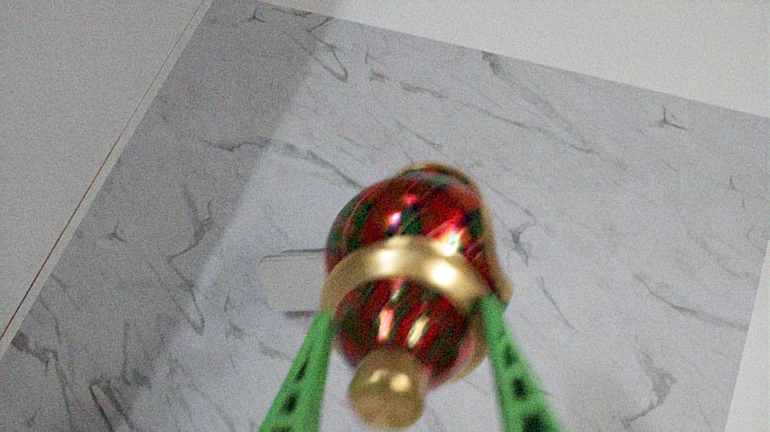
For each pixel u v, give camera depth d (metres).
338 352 0.177
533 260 0.571
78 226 0.706
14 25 0.565
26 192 0.643
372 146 0.659
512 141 0.624
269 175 0.674
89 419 0.607
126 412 0.601
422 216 0.174
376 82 0.691
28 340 0.660
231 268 0.639
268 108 0.711
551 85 0.640
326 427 0.552
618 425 0.500
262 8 0.778
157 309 0.639
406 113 0.666
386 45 0.709
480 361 0.169
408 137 0.653
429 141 0.646
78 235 0.701
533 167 0.608
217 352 0.605
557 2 0.683
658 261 0.545
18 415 0.626
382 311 0.149
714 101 0.595
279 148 0.685
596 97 0.623
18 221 0.645
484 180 0.614
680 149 0.581
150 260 0.665
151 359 0.618
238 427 0.570
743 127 0.575
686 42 0.628
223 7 0.794
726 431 0.483
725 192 0.555
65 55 0.632
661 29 0.640
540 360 0.534
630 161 0.587
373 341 0.147
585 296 0.547
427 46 0.695
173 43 0.786
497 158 0.620
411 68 0.688
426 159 0.638
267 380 0.582
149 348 0.623
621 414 0.503
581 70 0.642
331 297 0.167
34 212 0.662
